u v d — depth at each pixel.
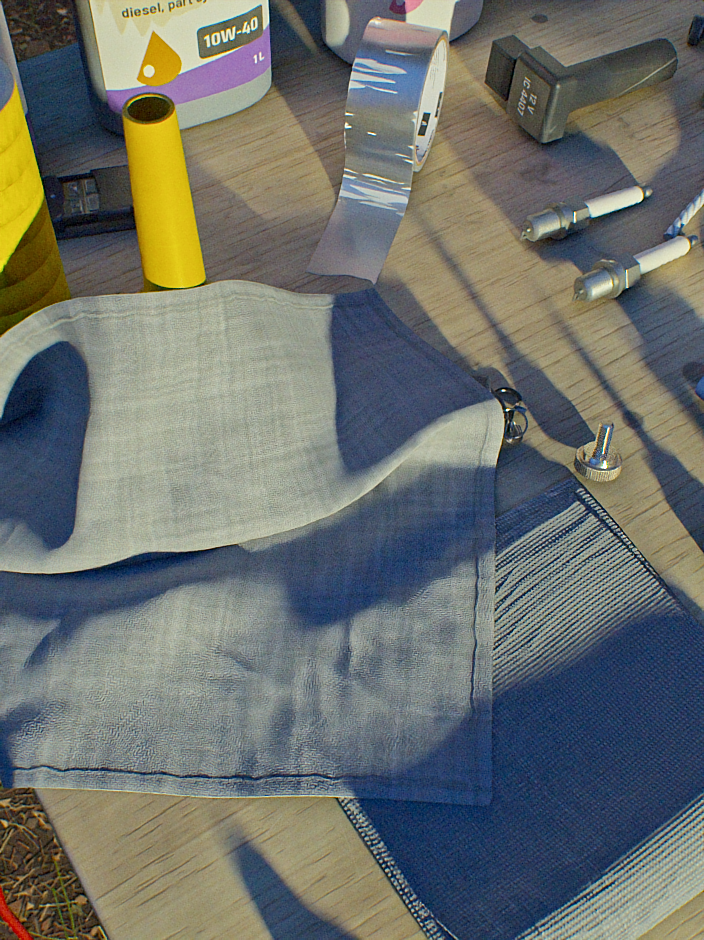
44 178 0.586
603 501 0.492
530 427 0.514
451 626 0.445
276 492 0.471
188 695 0.432
